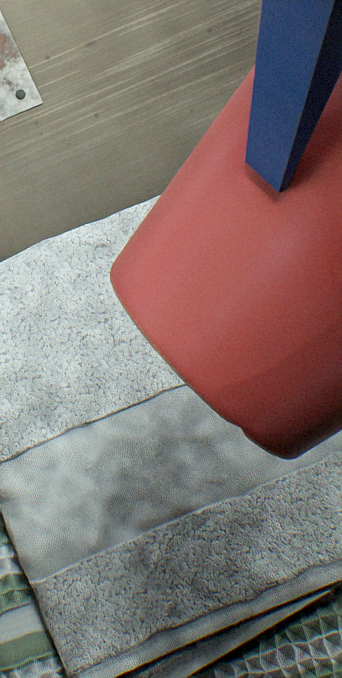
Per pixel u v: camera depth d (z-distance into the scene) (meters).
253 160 0.460
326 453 0.633
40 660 0.628
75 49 0.715
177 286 0.475
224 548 0.625
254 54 0.715
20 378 0.635
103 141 0.706
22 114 0.708
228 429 0.635
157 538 0.626
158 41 0.716
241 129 0.476
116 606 0.615
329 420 0.480
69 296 0.648
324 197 0.454
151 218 0.496
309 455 0.633
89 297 0.648
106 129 0.707
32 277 0.650
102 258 0.653
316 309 0.459
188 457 0.633
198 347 0.470
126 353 0.641
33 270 0.651
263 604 0.620
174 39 0.717
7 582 0.633
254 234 0.463
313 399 0.471
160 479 0.631
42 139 0.706
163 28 0.718
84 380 0.639
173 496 0.629
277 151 0.449
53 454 0.628
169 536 0.626
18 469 0.626
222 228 0.469
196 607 0.620
